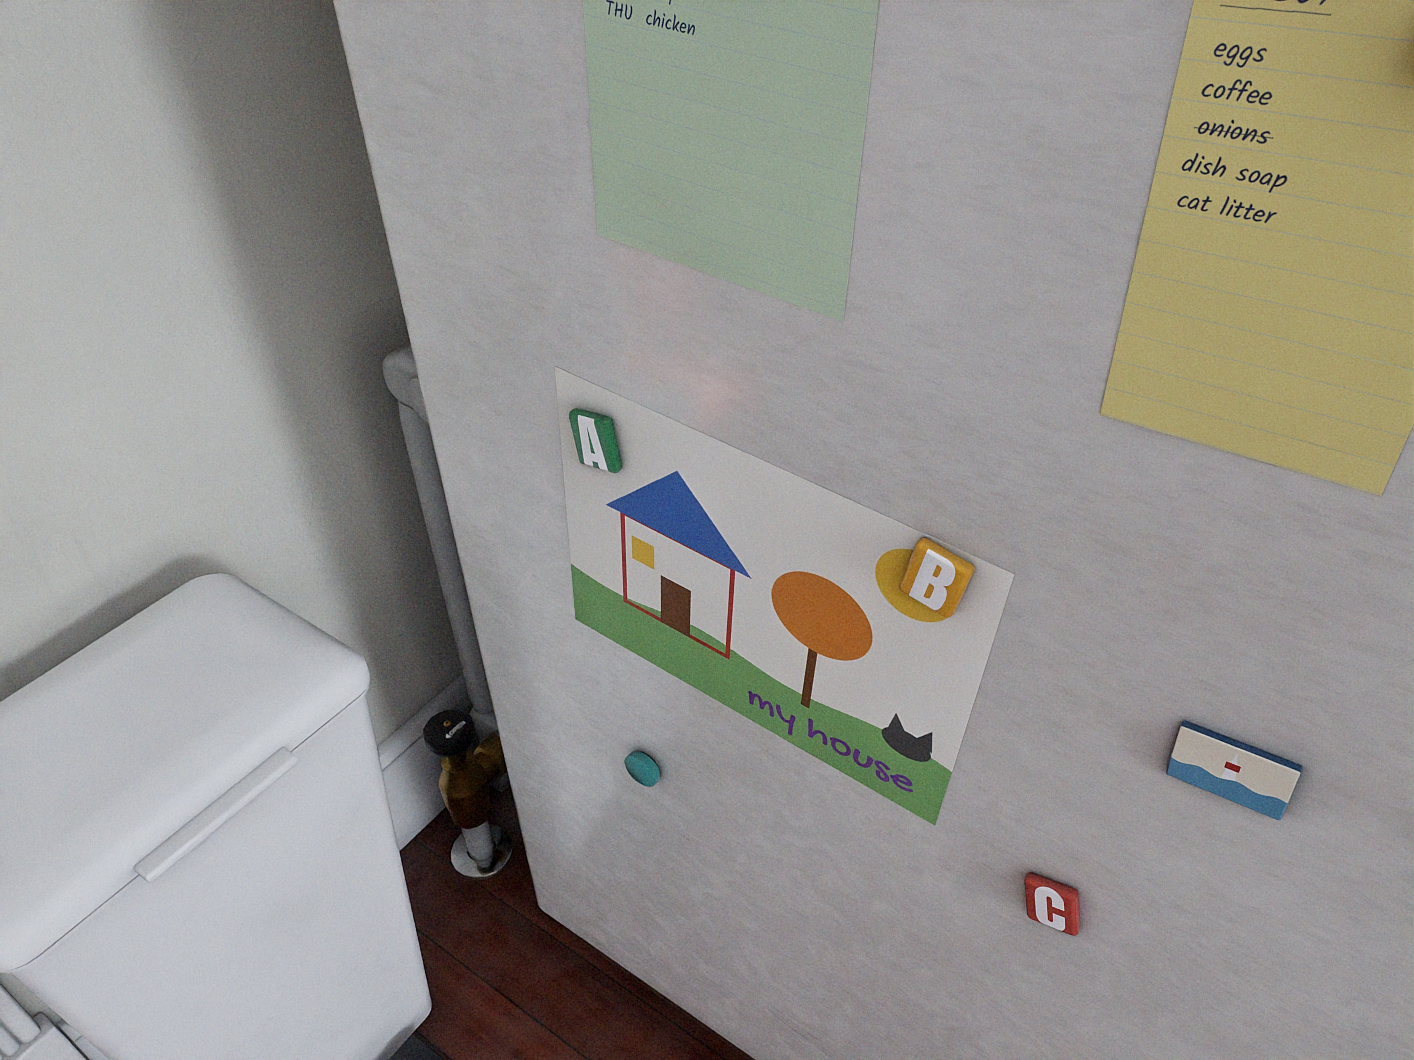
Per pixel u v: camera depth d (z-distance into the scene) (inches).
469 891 50.08
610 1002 45.98
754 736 27.23
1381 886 18.26
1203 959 21.94
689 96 17.61
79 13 27.18
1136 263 14.80
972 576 19.81
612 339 22.05
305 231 35.09
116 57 28.30
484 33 19.49
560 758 34.78
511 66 19.54
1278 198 13.31
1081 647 19.24
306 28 32.46
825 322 18.57
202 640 32.12
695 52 17.08
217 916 31.06
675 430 22.45
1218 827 19.70
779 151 17.18
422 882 50.46
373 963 39.69
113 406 31.85
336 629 43.25
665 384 21.86
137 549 34.32
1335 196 12.94
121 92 28.73
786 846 29.36
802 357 19.31
